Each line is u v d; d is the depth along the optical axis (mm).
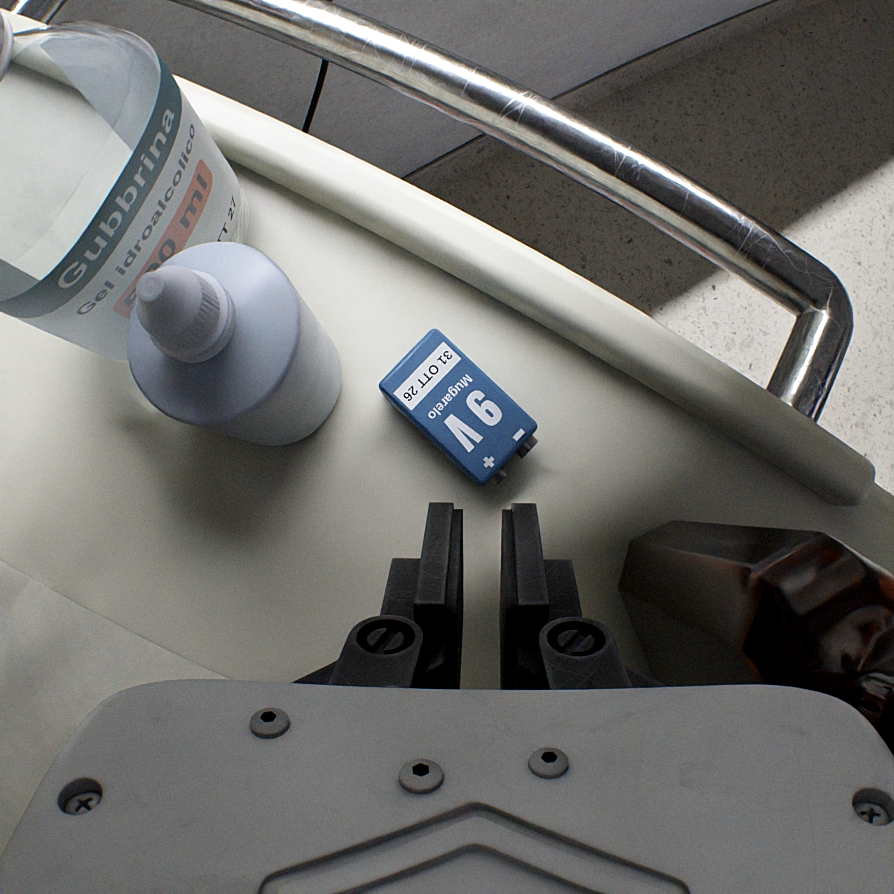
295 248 247
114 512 238
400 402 224
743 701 75
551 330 245
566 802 63
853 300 1271
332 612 236
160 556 237
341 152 233
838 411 1251
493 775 67
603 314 227
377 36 263
